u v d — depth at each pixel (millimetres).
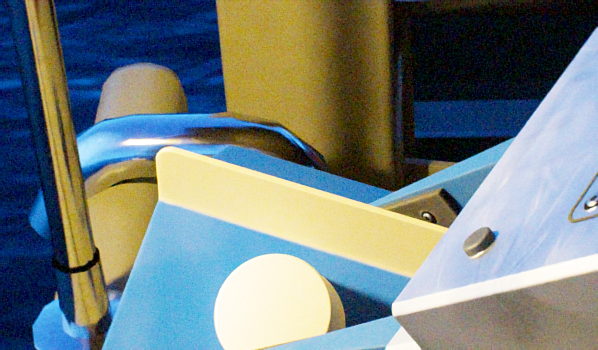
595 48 332
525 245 278
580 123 305
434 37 2080
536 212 286
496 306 277
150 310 409
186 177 408
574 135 303
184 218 415
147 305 410
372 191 443
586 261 258
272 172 444
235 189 404
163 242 414
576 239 266
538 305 271
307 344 357
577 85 322
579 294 262
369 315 399
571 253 263
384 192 444
